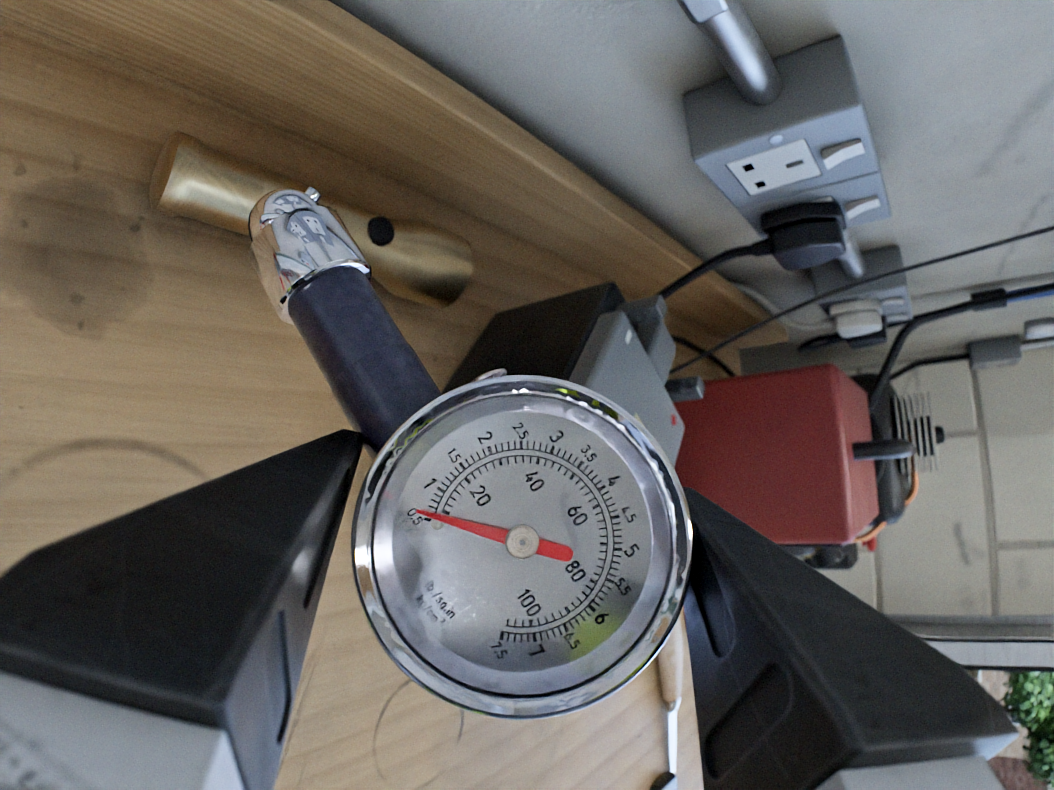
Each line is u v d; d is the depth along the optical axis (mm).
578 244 399
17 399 153
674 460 294
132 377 186
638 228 382
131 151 191
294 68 206
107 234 182
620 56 253
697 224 443
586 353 256
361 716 239
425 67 231
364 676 245
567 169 316
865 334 569
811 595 75
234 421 216
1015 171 340
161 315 197
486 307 350
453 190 315
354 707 237
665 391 296
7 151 154
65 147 170
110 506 173
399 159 280
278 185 211
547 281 408
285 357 238
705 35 213
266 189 206
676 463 512
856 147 254
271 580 54
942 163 338
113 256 183
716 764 71
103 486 173
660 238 411
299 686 219
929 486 1017
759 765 61
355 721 236
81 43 171
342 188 273
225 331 217
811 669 58
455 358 322
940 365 1027
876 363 1079
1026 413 918
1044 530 874
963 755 52
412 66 225
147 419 188
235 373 218
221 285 217
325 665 230
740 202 320
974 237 458
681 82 272
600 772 380
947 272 551
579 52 250
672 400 319
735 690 71
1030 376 920
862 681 57
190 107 211
